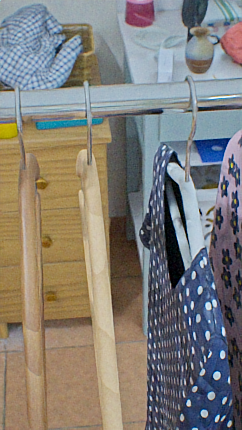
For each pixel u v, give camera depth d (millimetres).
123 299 2811
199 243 646
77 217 2387
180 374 702
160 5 2604
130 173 2910
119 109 623
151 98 622
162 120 2185
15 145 2218
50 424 2370
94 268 606
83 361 2573
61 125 2259
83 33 2657
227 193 868
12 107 615
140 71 2256
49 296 2513
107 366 574
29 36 2314
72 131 2252
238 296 871
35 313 588
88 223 628
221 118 2198
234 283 876
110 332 584
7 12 2592
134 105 622
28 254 609
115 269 2945
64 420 2381
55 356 2593
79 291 2552
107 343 580
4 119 619
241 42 2247
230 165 860
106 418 561
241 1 2623
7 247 2426
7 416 2397
